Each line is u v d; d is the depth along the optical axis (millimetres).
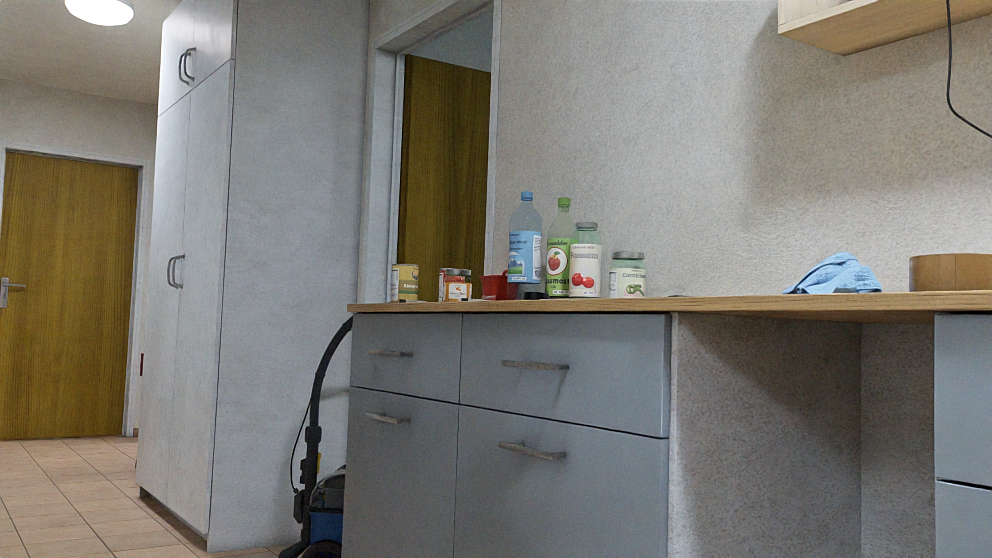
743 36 1904
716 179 1941
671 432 1343
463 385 1823
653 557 1331
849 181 1663
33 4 4439
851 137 1666
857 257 1638
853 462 1584
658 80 2118
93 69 5532
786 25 1565
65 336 6089
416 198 3552
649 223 2111
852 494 1579
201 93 3560
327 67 3460
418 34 3305
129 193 6352
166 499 3604
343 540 2267
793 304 1134
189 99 3720
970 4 1424
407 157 3553
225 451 3186
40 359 6000
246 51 3279
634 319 1399
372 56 3509
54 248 6069
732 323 1416
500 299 2452
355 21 3536
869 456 1584
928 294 985
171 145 3943
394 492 2049
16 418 5911
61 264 6090
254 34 3298
